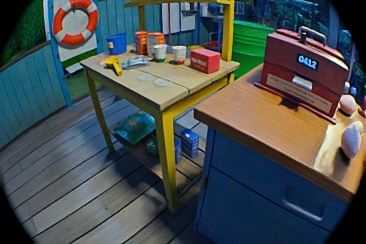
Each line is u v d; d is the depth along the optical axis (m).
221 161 0.430
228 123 0.327
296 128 0.307
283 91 0.402
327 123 0.315
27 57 1.244
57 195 0.994
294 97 0.384
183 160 1.050
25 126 1.505
